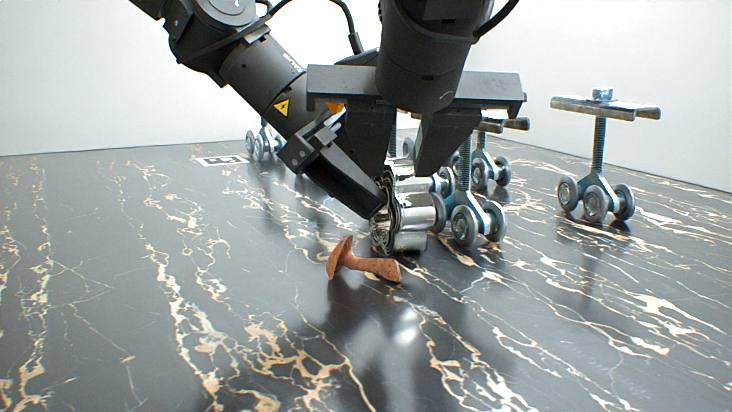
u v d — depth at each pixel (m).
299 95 0.602
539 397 0.374
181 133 1.194
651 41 0.916
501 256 0.605
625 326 0.463
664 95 0.906
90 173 0.958
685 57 0.870
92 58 1.111
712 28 0.830
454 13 0.393
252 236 0.665
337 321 0.472
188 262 0.592
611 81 0.989
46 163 1.030
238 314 0.484
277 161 1.039
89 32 1.101
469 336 0.448
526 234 0.669
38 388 0.386
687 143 0.881
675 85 0.888
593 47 1.014
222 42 0.593
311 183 0.891
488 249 0.624
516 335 0.450
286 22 1.225
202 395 0.378
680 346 0.433
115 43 1.120
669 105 0.900
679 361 0.414
